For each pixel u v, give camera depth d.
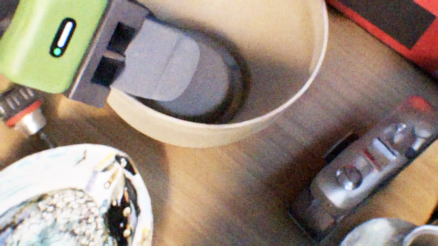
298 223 0.597
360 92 0.654
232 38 0.635
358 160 0.552
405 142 0.563
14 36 0.360
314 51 0.552
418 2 0.610
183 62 0.440
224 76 0.622
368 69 0.664
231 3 0.625
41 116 0.577
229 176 0.607
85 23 0.369
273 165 0.616
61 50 0.367
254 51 0.625
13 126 0.595
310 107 0.641
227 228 0.590
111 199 0.565
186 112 0.604
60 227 0.563
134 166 0.559
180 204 0.591
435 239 0.365
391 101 0.656
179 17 0.634
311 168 0.620
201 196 0.597
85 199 0.567
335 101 0.647
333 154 0.585
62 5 0.359
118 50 0.395
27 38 0.358
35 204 0.561
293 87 0.570
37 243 0.558
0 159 0.583
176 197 0.593
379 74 0.664
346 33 0.675
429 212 0.622
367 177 0.548
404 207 0.620
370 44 0.674
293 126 0.632
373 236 0.401
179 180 0.599
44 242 0.559
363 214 0.612
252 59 0.626
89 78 0.383
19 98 0.568
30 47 0.359
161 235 0.580
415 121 0.571
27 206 0.559
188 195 0.595
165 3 0.625
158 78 0.433
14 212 0.555
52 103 0.607
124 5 0.377
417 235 0.358
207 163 0.608
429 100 0.662
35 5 0.356
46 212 0.563
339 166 0.547
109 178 0.566
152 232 0.580
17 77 0.363
